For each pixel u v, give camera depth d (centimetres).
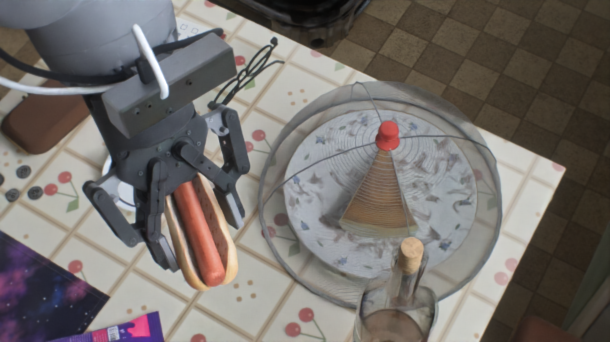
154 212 64.8
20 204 103.0
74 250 99.7
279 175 104.6
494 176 103.5
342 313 95.2
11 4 49.6
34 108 106.7
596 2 217.6
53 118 105.9
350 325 94.4
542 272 178.6
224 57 54.9
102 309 95.8
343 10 202.0
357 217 89.7
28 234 100.8
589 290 142.6
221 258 67.7
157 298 96.4
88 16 53.8
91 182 63.5
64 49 55.5
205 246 66.8
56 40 55.2
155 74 51.9
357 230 98.1
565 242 182.2
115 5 54.2
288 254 99.1
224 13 118.5
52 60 56.8
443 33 212.9
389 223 96.9
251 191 103.5
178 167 65.6
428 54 209.4
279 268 98.1
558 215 185.6
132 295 96.6
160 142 61.3
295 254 99.0
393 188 99.3
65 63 56.4
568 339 124.3
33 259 98.9
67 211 102.4
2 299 96.3
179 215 71.4
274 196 103.1
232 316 95.1
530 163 105.1
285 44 115.5
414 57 209.0
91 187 62.8
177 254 68.0
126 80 53.6
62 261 98.9
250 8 205.3
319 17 201.7
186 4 119.5
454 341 93.3
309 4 205.4
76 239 100.4
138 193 66.7
